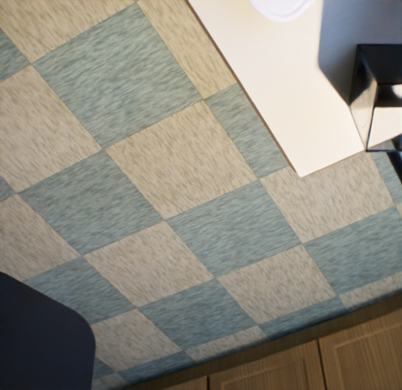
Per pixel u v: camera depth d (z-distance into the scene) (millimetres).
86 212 1731
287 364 1949
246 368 2015
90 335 91
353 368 1808
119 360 2220
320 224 1776
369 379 1752
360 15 554
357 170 1647
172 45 1399
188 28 1372
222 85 1470
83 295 1970
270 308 2028
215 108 1512
